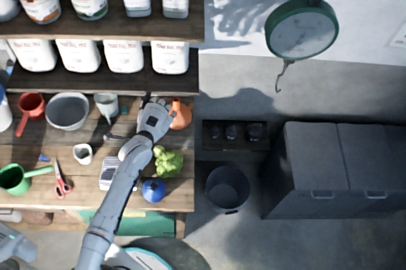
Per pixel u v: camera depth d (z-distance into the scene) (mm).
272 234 2365
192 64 1439
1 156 1596
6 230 721
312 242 2356
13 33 1060
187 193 1580
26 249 714
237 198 2460
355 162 1824
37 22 1075
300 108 1943
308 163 1801
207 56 1545
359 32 1400
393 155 1862
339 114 2003
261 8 1295
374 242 2382
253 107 1933
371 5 1267
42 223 2061
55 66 1388
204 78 1691
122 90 1354
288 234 2373
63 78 1362
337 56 1541
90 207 1518
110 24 1102
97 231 854
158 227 1943
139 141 1030
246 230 2367
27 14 1103
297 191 1796
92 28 1089
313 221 2428
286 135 1892
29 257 712
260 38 1442
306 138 1871
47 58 1304
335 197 1920
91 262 827
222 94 1816
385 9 1281
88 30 1084
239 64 1597
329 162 1812
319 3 819
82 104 1732
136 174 984
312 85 1745
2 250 671
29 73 1363
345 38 1435
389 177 1795
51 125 1693
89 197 1537
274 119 2053
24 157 1603
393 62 1570
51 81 1352
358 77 1680
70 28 1083
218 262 2253
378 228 2433
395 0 1238
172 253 2260
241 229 2368
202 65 1602
